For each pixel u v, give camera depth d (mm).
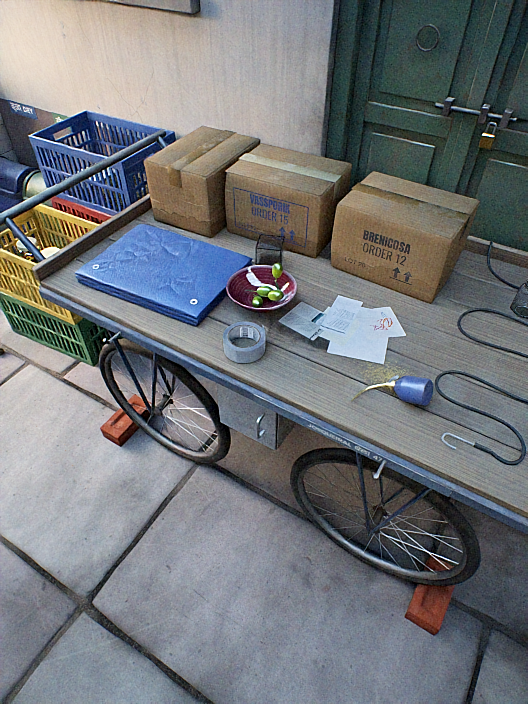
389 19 1573
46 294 1472
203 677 1435
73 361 2332
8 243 2265
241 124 1997
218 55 1860
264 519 1777
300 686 1420
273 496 1846
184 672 1444
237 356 1214
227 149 1614
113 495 1845
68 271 1506
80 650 1485
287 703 1392
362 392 1158
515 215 1736
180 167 1520
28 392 2198
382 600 1584
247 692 1410
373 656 1473
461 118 1627
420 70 1609
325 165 1531
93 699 1399
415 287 1388
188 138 1676
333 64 1696
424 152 1768
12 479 1891
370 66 1676
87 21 2084
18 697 1402
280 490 1859
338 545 1685
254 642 1499
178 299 1338
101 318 1389
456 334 1309
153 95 2143
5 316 2558
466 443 1067
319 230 1480
